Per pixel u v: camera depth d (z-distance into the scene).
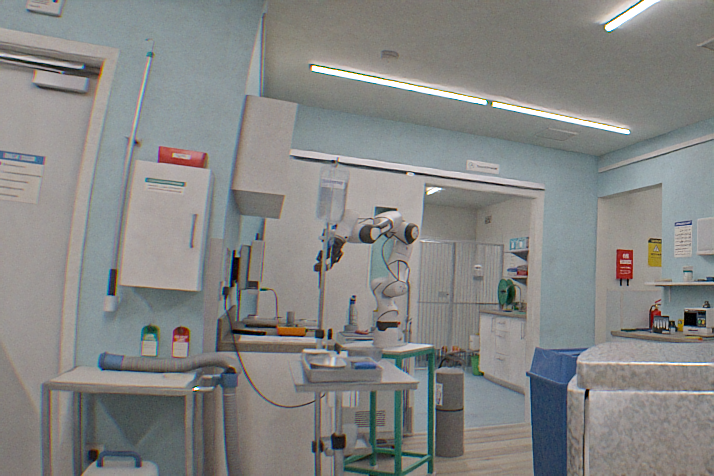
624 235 5.588
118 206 1.723
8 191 1.551
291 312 2.613
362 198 4.021
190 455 1.477
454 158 4.600
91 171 1.684
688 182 4.405
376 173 4.116
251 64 2.201
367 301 3.930
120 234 1.718
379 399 3.378
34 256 1.595
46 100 1.680
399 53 3.040
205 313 1.914
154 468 1.562
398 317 4.059
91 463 1.516
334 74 3.217
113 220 1.732
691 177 4.384
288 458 2.076
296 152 3.745
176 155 1.817
